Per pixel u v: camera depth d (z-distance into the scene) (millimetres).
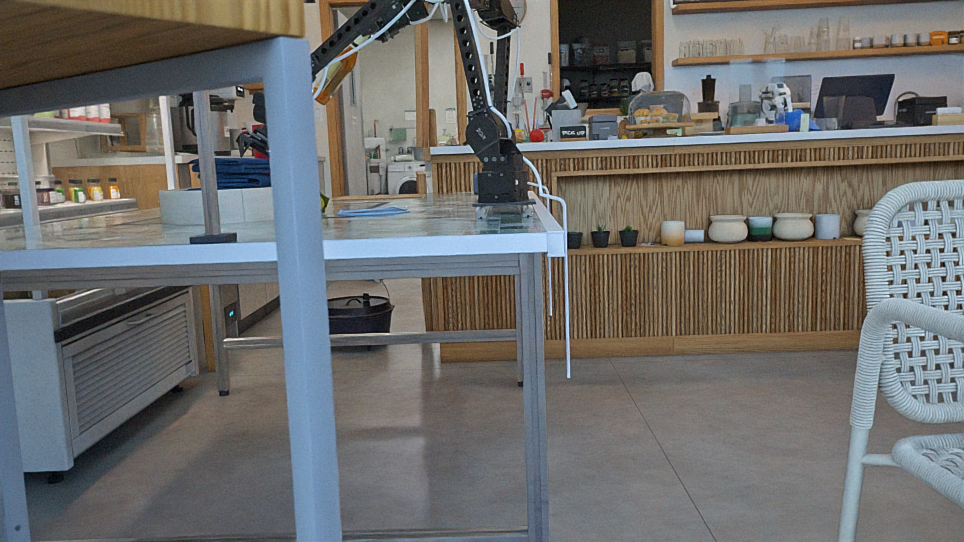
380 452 2409
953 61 5985
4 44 518
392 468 2281
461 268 1324
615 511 1957
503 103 2451
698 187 3524
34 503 2153
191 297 3159
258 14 496
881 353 1097
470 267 1327
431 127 3668
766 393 2849
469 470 2244
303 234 531
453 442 2469
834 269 3366
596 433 2502
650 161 3311
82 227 1814
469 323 3411
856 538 1791
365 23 1831
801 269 3367
